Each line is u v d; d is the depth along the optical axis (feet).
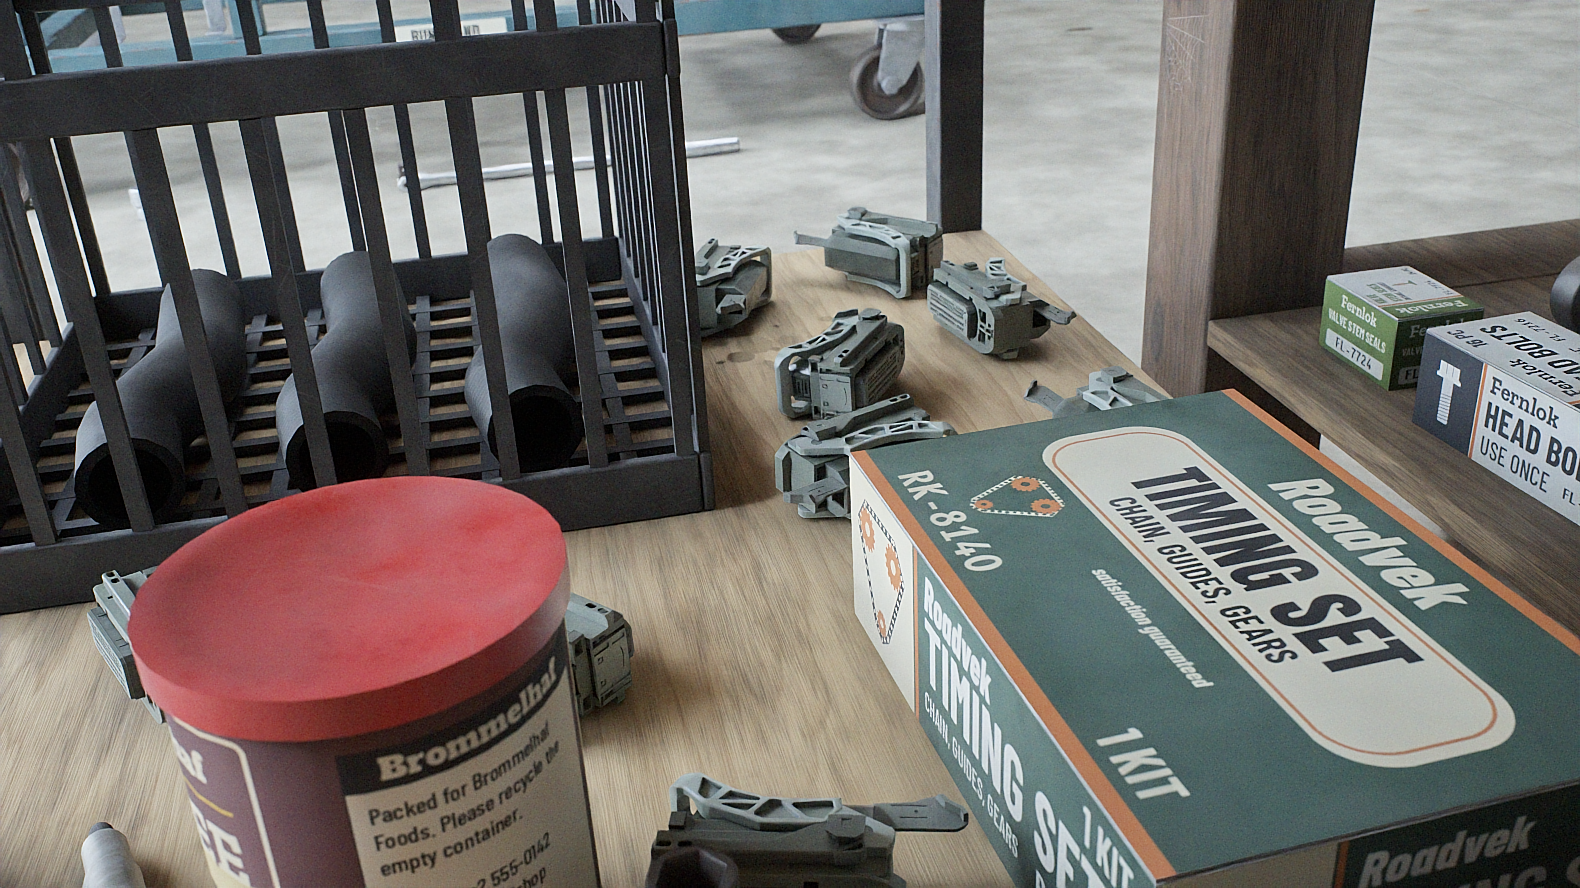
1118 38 8.575
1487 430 2.308
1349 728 1.289
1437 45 7.981
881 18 6.873
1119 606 1.480
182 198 6.537
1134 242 5.354
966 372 2.601
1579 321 2.728
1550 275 3.065
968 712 1.523
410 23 6.462
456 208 6.181
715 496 2.233
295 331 1.946
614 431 2.415
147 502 2.014
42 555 2.003
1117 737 1.294
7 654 1.940
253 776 1.084
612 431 2.444
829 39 8.987
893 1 6.841
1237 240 2.876
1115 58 8.103
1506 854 1.231
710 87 7.977
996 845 1.503
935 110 3.196
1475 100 6.902
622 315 2.940
